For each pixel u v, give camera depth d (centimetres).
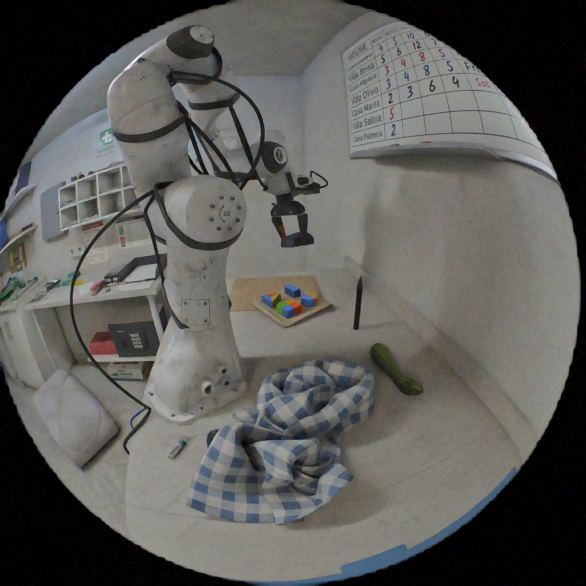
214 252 35.8
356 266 99.8
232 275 181.3
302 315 72.9
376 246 85.6
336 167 109.1
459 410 38.2
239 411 38.8
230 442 28.4
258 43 80.3
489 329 39.8
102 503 63.1
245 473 29.3
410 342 60.7
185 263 36.3
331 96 96.4
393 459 32.2
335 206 118.0
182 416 40.9
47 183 118.3
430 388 45.4
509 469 18.3
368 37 47.6
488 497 15.0
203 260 36.4
